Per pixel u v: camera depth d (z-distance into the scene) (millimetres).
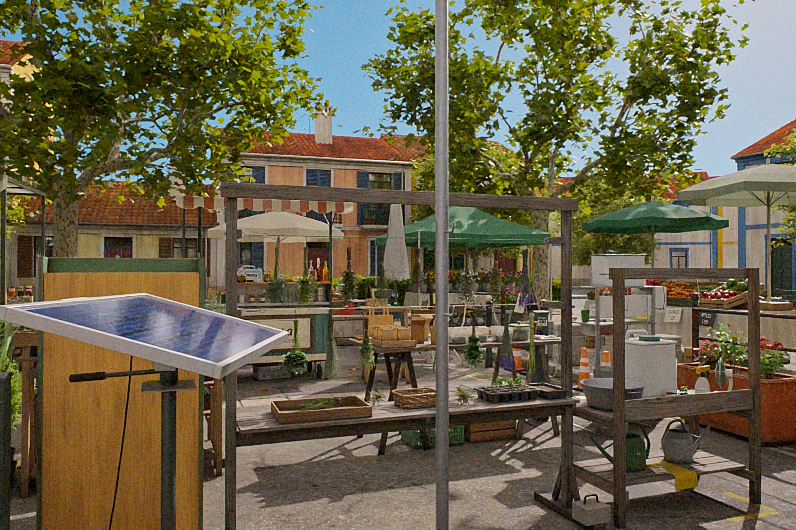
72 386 2456
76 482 2457
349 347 10783
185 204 6551
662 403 3367
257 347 1826
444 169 2351
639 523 3313
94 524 2477
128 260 2634
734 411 3689
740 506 3549
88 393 2476
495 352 9243
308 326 7597
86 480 2469
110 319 1695
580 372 7012
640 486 3876
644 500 3642
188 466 2603
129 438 2526
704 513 3448
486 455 4522
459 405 3160
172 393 1869
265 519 3367
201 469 2618
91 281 2484
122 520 2513
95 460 2481
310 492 3774
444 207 2349
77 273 2467
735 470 3681
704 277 3523
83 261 2574
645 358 3622
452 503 3596
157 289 2570
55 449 2433
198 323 1993
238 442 2808
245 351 1722
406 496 3707
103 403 2494
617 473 3255
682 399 3415
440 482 2336
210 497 3691
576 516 3231
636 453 3523
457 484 3913
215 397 4241
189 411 2607
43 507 2416
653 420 5304
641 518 3379
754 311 3595
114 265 2615
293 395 6667
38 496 2408
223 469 4207
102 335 1486
